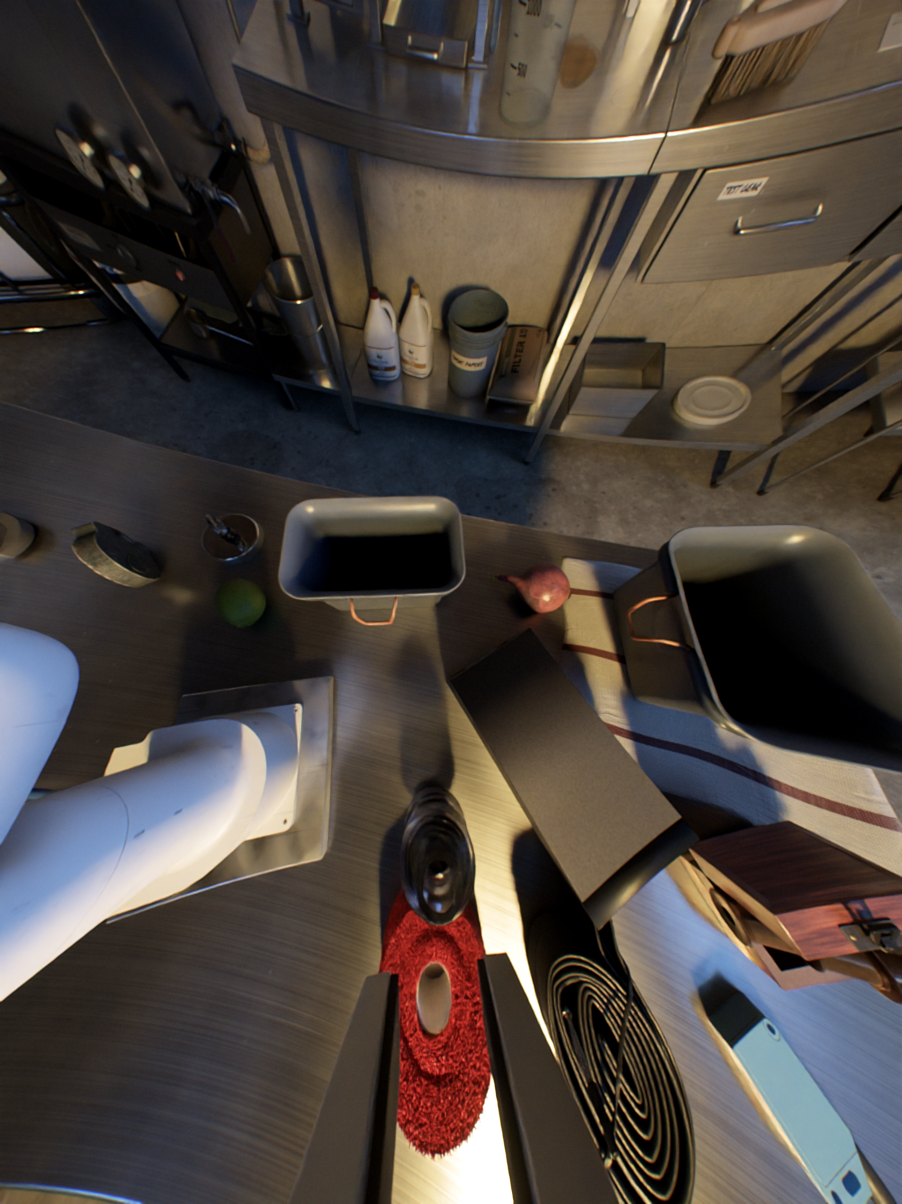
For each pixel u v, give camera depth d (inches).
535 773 11.13
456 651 16.29
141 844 7.80
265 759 11.31
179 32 46.69
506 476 62.73
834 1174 11.30
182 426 66.74
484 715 11.80
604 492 61.05
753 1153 11.69
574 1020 11.24
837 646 11.54
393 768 14.33
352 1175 2.02
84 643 16.56
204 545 17.83
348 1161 2.07
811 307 56.63
